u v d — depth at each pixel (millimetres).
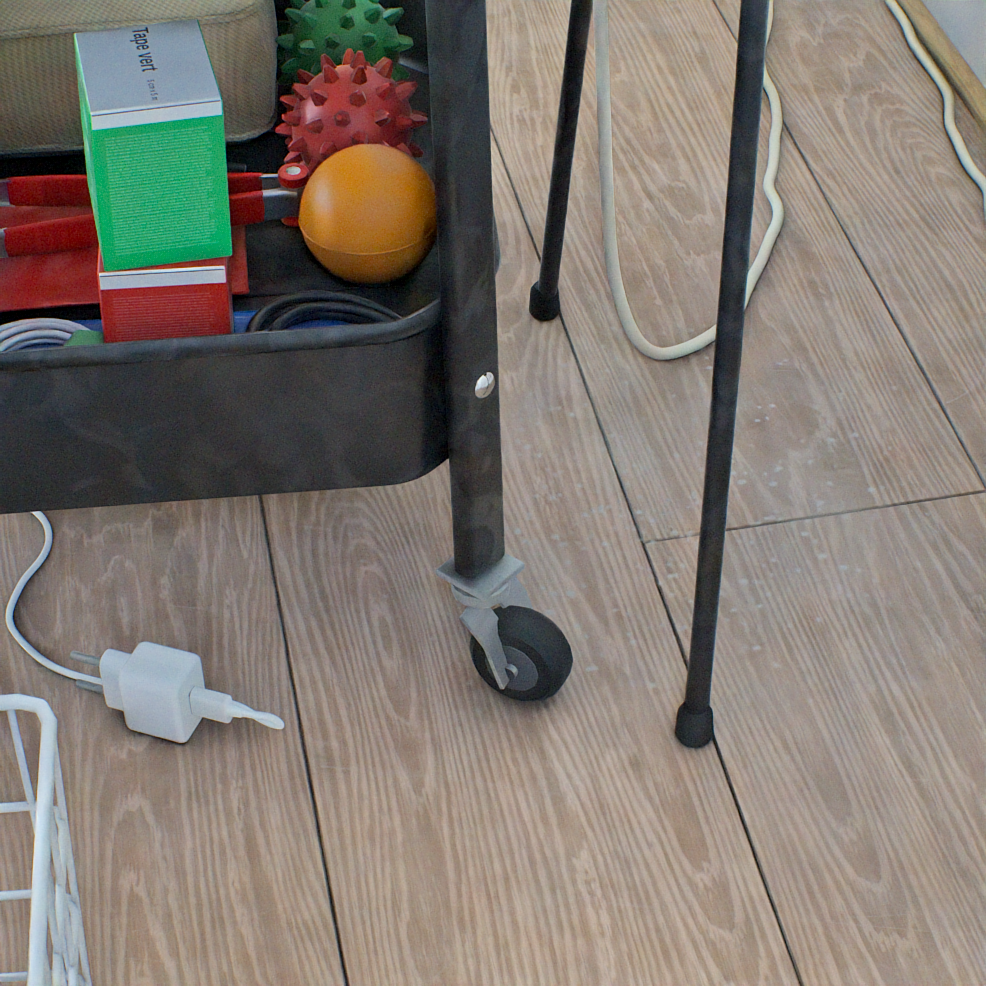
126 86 955
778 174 1475
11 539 1218
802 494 1229
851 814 1052
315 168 1175
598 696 1116
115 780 1081
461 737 1098
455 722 1106
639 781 1072
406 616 1164
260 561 1199
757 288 1377
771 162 1474
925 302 1362
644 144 1507
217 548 1208
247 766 1087
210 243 988
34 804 873
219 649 1149
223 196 976
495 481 1048
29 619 1169
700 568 1041
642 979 983
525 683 1099
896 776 1069
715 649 1139
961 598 1162
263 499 1238
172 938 1006
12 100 1208
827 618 1154
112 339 1005
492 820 1056
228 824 1058
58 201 1169
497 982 984
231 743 1098
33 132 1224
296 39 1236
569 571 1187
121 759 1092
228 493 1025
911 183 1464
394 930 1008
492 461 1039
